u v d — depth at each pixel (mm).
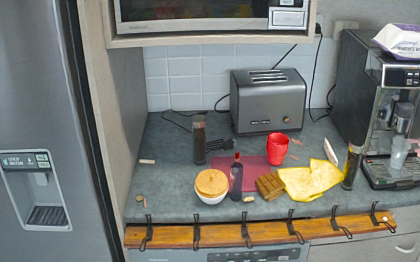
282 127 1331
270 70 1362
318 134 1348
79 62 780
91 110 871
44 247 957
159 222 1016
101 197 928
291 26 848
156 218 1008
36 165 811
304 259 1048
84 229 926
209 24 841
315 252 1141
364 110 1104
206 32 880
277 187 1047
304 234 981
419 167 1079
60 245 954
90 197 872
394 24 988
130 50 1154
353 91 1191
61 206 978
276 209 1016
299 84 1271
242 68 1434
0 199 863
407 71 960
